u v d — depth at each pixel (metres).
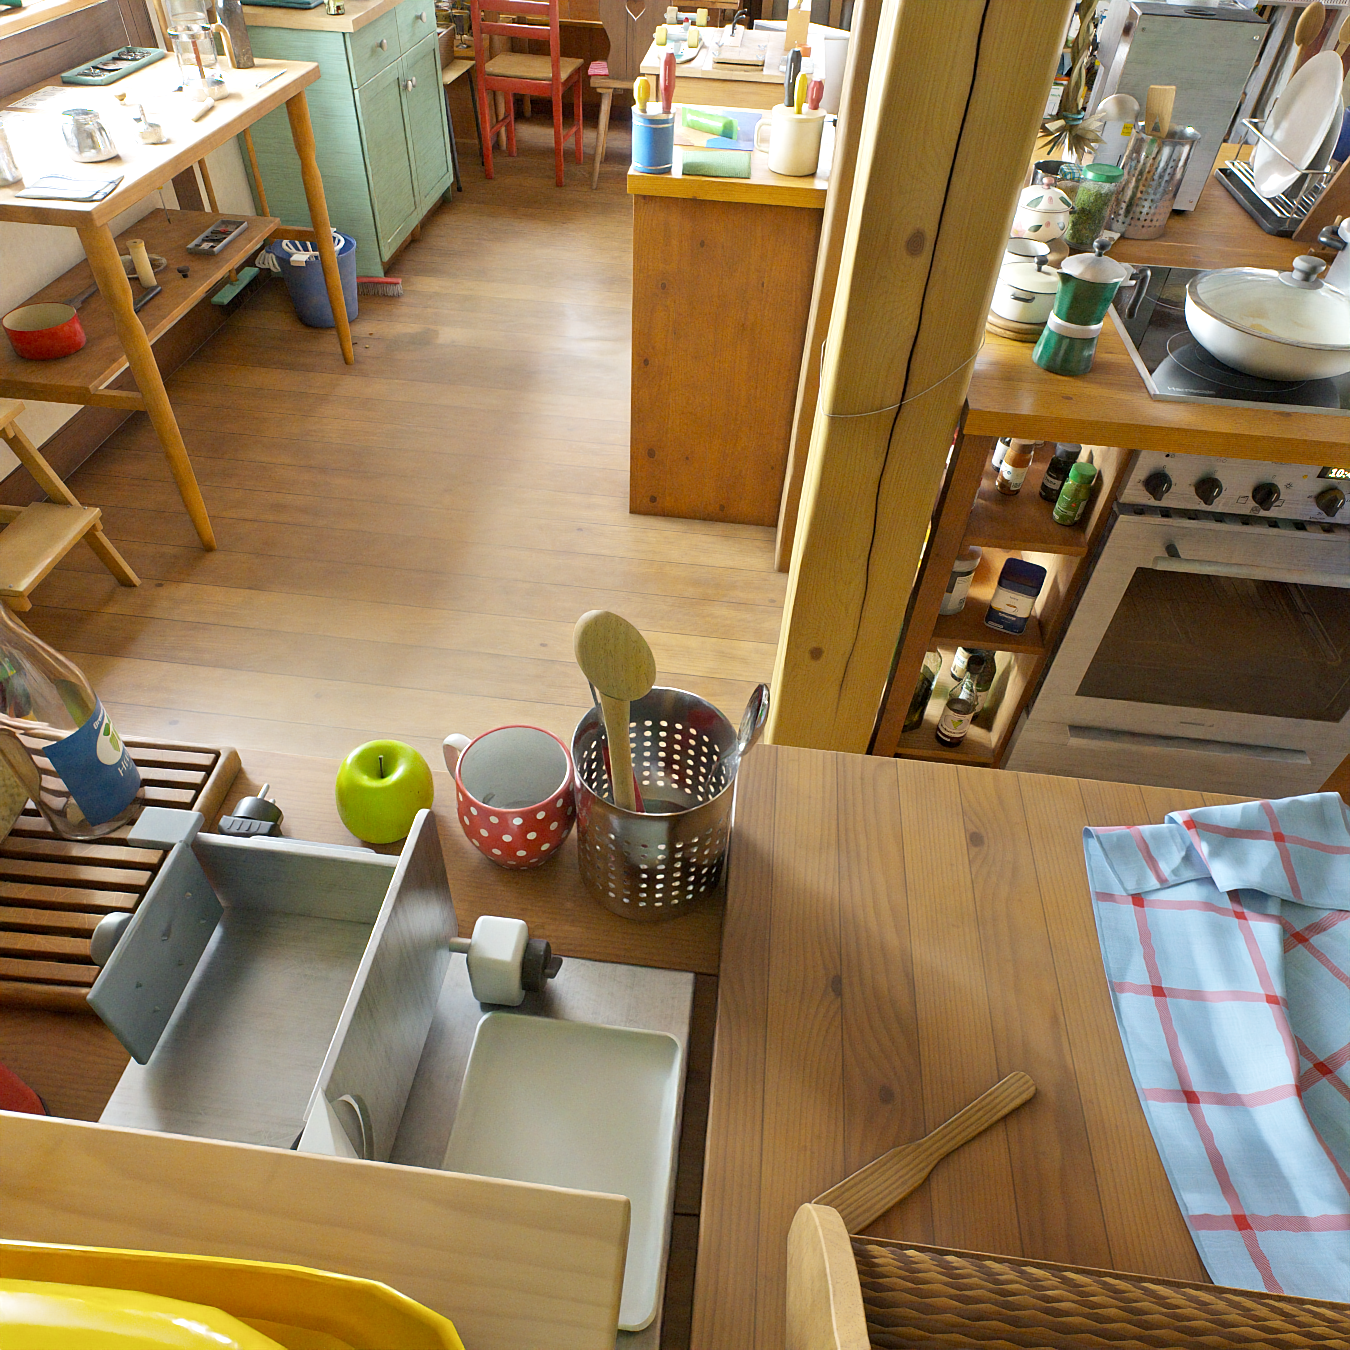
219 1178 0.212
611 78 4.342
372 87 3.386
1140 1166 0.577
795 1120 0.589
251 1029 0.585
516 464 2.870
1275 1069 0.603
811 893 0.706
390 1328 0.184
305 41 3.178
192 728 2.079
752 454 2.535
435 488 2.764
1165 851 0.734
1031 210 1.732
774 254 2.170
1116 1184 0.570
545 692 2.196
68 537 2.153
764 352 2.334
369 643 2.291
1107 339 1.568
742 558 2.582
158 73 2.522
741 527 2.683
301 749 2.048
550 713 2.150
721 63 3.321
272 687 2.176
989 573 1.875
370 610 2.376
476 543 2.586
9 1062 0.626
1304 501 1.455
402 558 2.528
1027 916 0.699
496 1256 0.203
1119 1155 0.582
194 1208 0.207
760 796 0.769
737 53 3.350
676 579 2.507
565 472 2.849
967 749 1.974
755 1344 0.506
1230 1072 0.619
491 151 4.593
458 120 4.801
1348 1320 0.449
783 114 2.025
